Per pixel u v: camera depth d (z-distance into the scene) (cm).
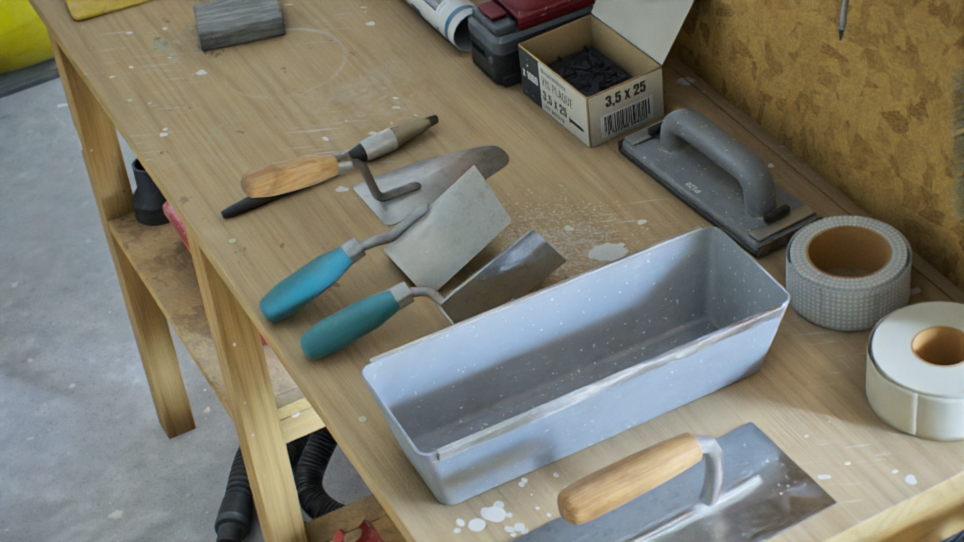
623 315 171.4
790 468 159.8
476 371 166.8
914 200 177.1
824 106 185.7
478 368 166.8
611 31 204.8
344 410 171.1
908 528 160.2
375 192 193.5
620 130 199.8
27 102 363.2
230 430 285.3
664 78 207.7
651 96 199.6
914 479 157.4
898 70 171.3
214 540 267.8
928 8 163.4
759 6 189.8
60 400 294.5
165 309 242.5
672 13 197.8
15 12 355.1
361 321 174.7
